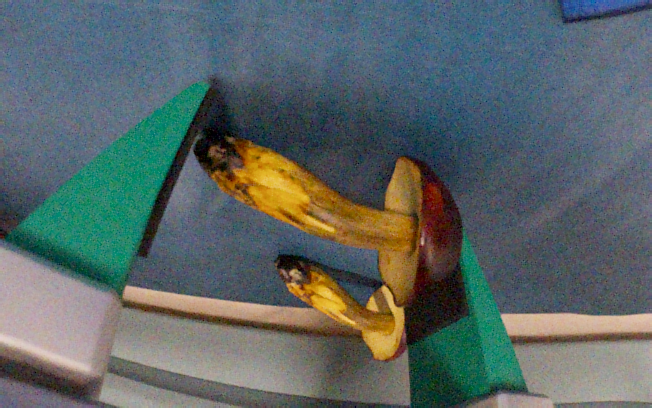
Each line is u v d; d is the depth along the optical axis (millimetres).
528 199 101
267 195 86
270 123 89
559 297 172
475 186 100
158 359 371
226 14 63
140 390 354
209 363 365
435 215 72
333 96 79
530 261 136
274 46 69
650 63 56
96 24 65
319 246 145
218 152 87
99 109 89
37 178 127
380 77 73
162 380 358
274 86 79
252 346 370
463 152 89
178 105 67
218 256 168
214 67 75
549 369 314
